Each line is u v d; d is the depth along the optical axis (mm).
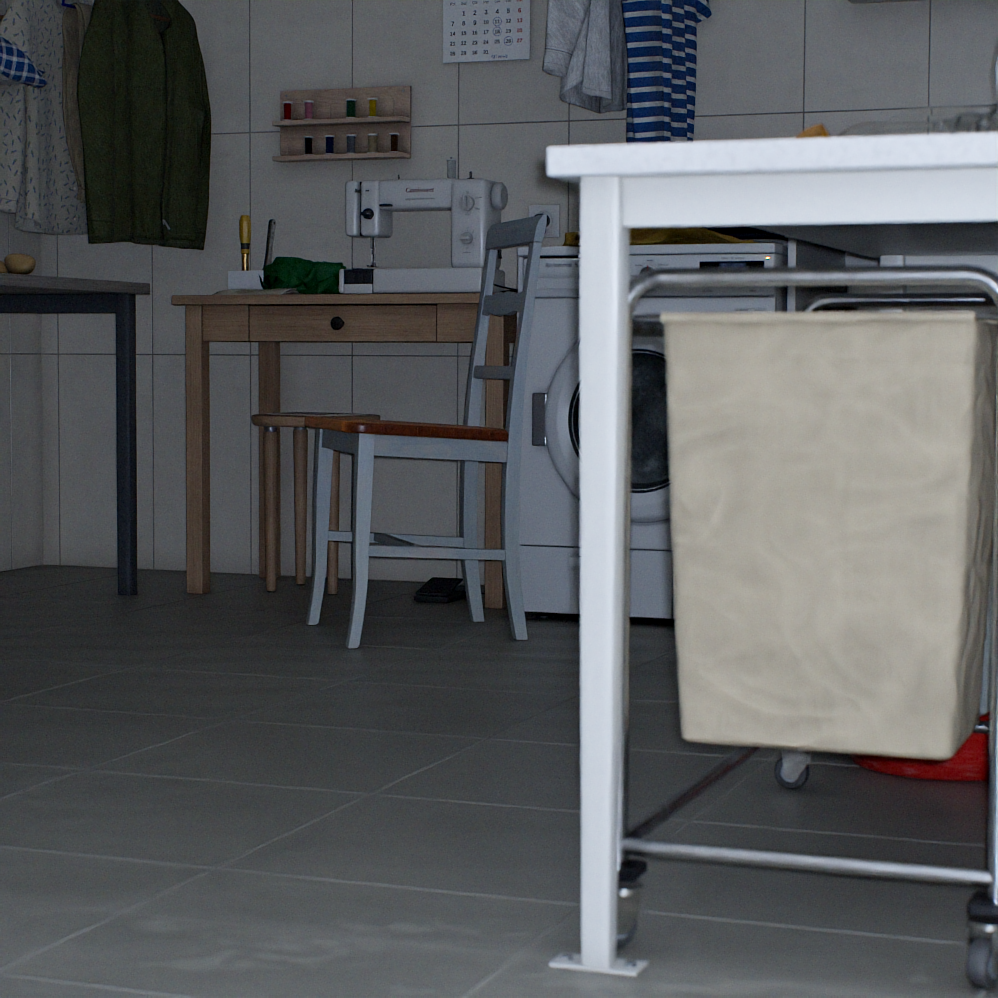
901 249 3308
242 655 4214
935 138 1868
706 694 2137
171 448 5842
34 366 5938
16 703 3623
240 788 2919
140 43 5372
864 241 3087
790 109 5178
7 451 5823
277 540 5683
